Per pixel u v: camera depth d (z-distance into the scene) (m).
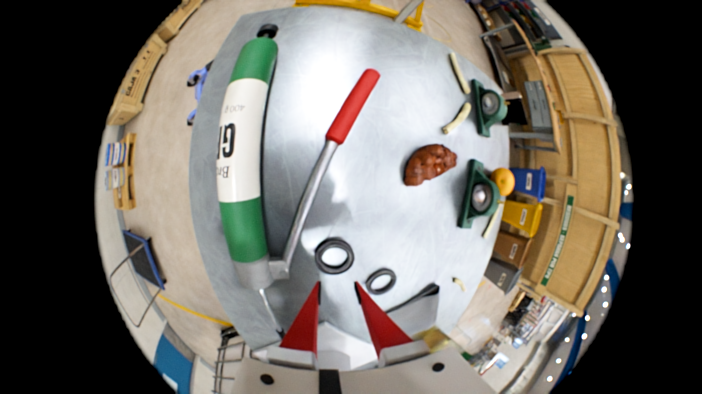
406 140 0.236
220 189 0.129
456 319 0.441
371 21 0.170
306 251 0.224
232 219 0.136
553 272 0.941
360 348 0.295
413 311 0.318
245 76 0.107
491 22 0.915
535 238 1.489
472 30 1.135
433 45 0.213
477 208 0.269
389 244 0.262
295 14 0.128
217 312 0.918
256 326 0.219
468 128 0.271
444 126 0.252
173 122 0.527
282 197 0.201
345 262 0.242
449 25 1.028
